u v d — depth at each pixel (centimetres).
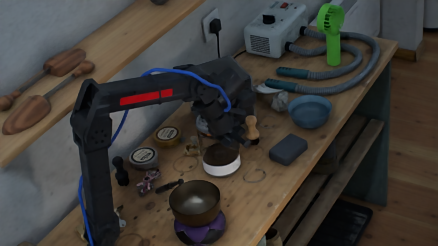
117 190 177.3
